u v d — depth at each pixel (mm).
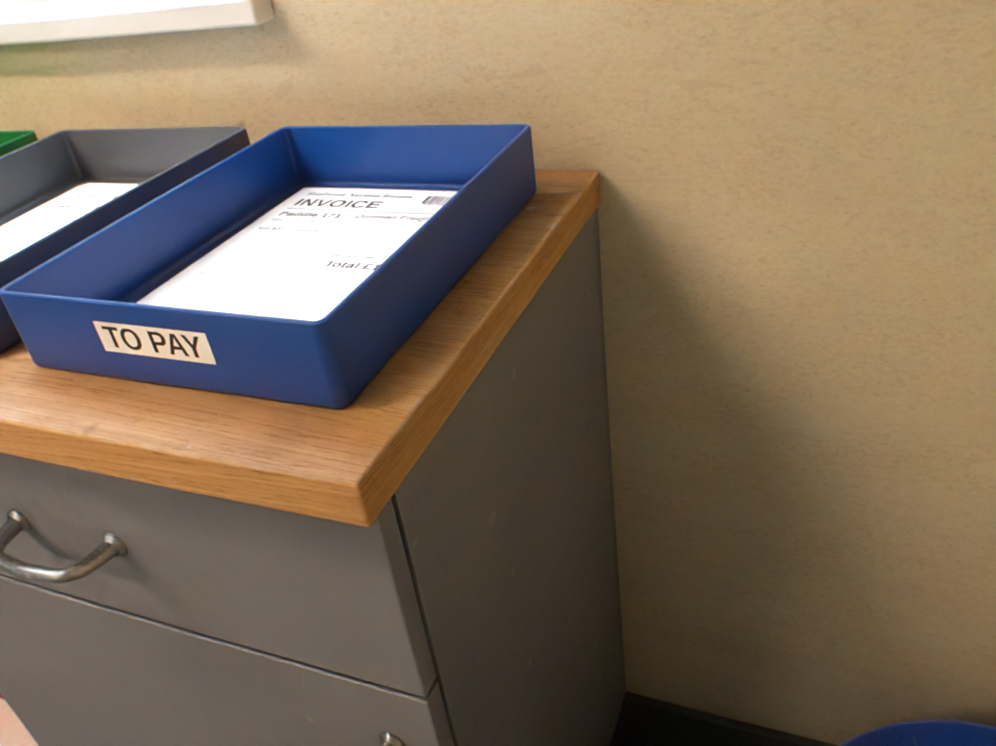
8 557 584
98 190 884
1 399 544
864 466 833
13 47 948
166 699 716
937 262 694
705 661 1093
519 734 740
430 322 557
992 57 598
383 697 566
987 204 654
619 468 959
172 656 660
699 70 680
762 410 841
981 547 834
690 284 792
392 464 453
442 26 742
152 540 566
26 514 618
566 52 713
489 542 617
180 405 509
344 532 475
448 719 590
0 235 805
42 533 625
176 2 816
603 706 1058
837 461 841
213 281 640
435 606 539
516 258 623
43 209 855
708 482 920
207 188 709
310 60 812
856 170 678
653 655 1127
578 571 868
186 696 695
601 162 757
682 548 993
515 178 677
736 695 1108
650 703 1172
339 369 467
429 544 519
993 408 747
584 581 897
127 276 641
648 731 1206
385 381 501
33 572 568
